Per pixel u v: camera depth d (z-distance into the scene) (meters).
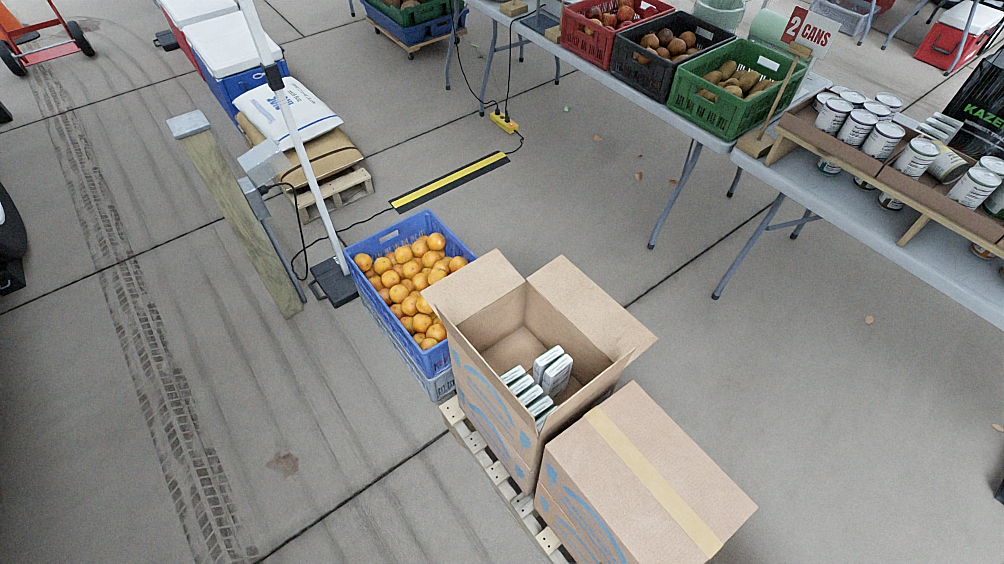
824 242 2.493
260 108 2.492
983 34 3.432
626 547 1.051
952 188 1.322
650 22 2.024
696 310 2.225
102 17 4.109
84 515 1.669
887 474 1.769
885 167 1.399
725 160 2.904
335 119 2.486
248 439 1.844
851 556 1.602
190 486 1.735
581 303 1.449
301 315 2.199
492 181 2.774
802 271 2.372
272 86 1.538
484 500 1.715
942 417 1.905
